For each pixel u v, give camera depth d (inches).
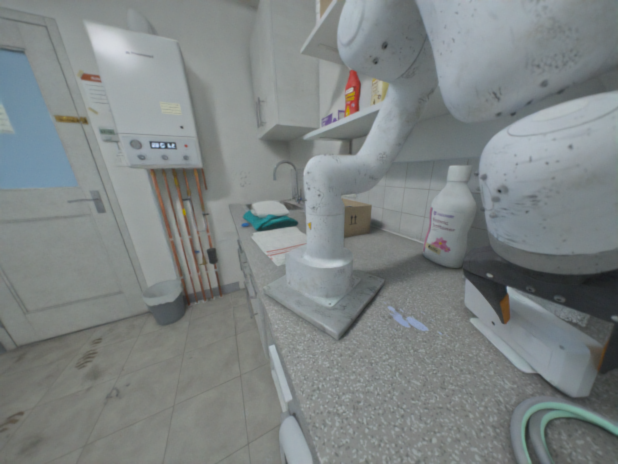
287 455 15.25
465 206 18.32
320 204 13.39
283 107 43.94
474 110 5.59
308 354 11.15
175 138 46.73
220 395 40.31
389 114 12.65
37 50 41.08
